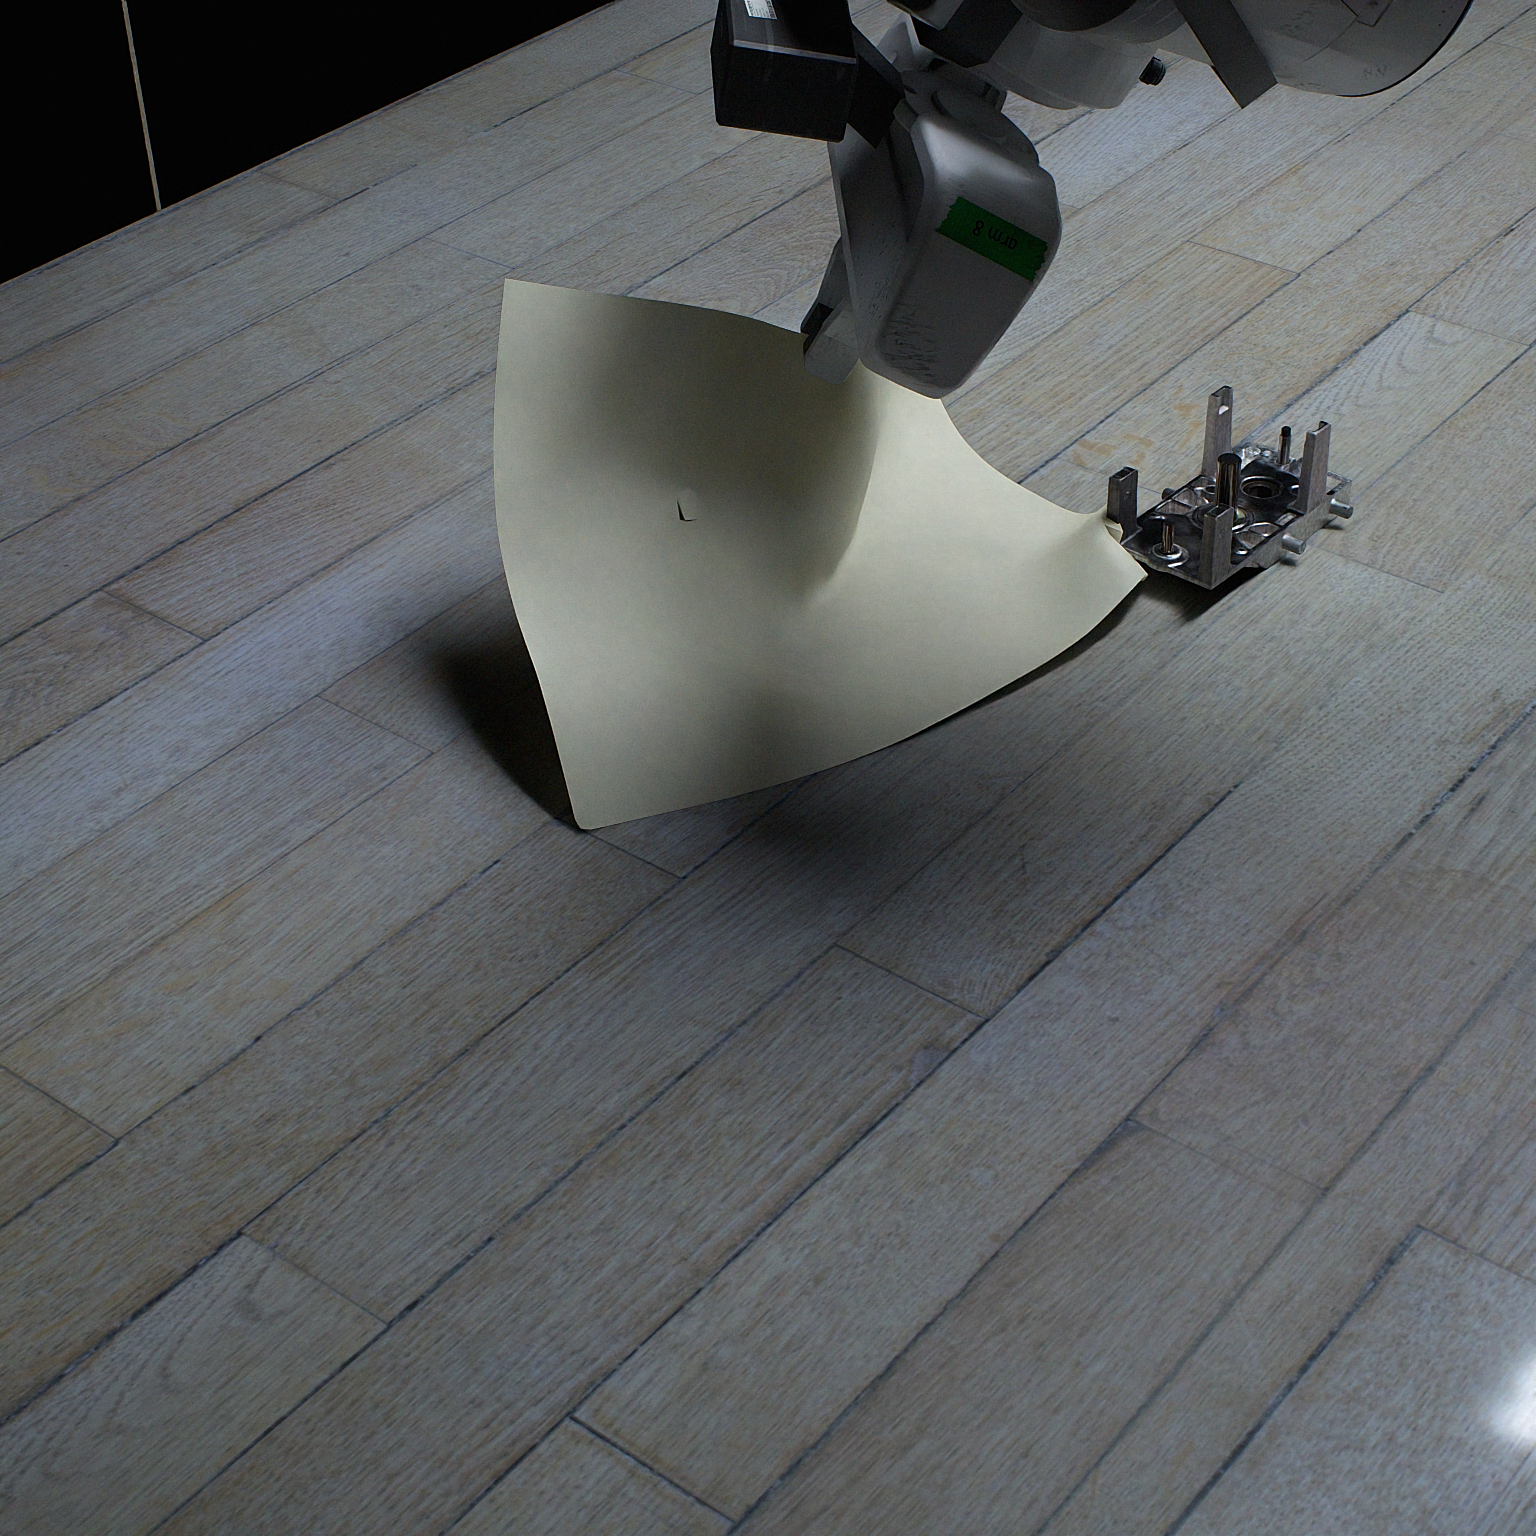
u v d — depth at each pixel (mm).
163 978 917
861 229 1001
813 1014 895
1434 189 1393
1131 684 1043
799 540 1075
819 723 1015
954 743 1015
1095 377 1240
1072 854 960
